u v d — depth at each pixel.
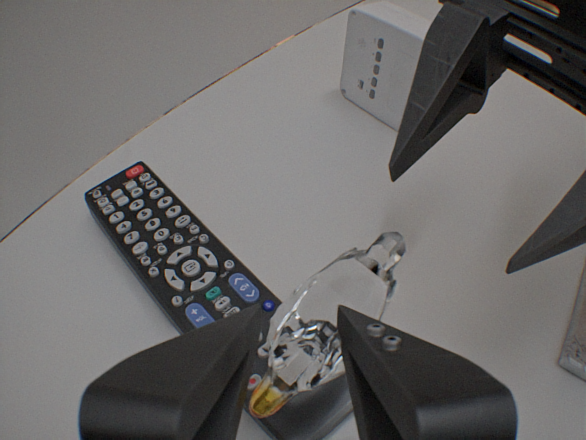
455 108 0.171
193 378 0.079
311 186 0.292
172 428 0.066
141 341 0.217
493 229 0.275
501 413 0.066
